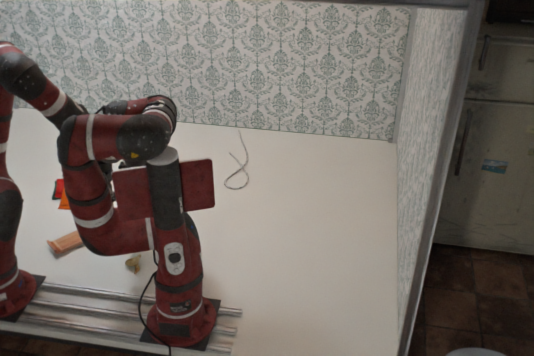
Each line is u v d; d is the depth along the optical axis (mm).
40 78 1613
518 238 2983
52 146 2653
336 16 2392
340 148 2628
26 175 2467
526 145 2682
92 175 1395
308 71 2554
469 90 2585
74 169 1333
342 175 2456
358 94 2573
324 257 2049
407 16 2339
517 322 2718
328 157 2568
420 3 1030
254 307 1862
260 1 2414
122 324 1808
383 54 2448
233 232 2161
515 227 2949
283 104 2670
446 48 1372
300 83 2594
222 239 2129
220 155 2585
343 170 2486
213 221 2213
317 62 2522
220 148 2632
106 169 2048
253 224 2197
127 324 1808
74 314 1842
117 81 2762
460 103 1119
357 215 2238
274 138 2700
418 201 1608
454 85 1101
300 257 2050
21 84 1582
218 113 2761
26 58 1605
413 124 1975
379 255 2056
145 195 1516
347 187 2386
